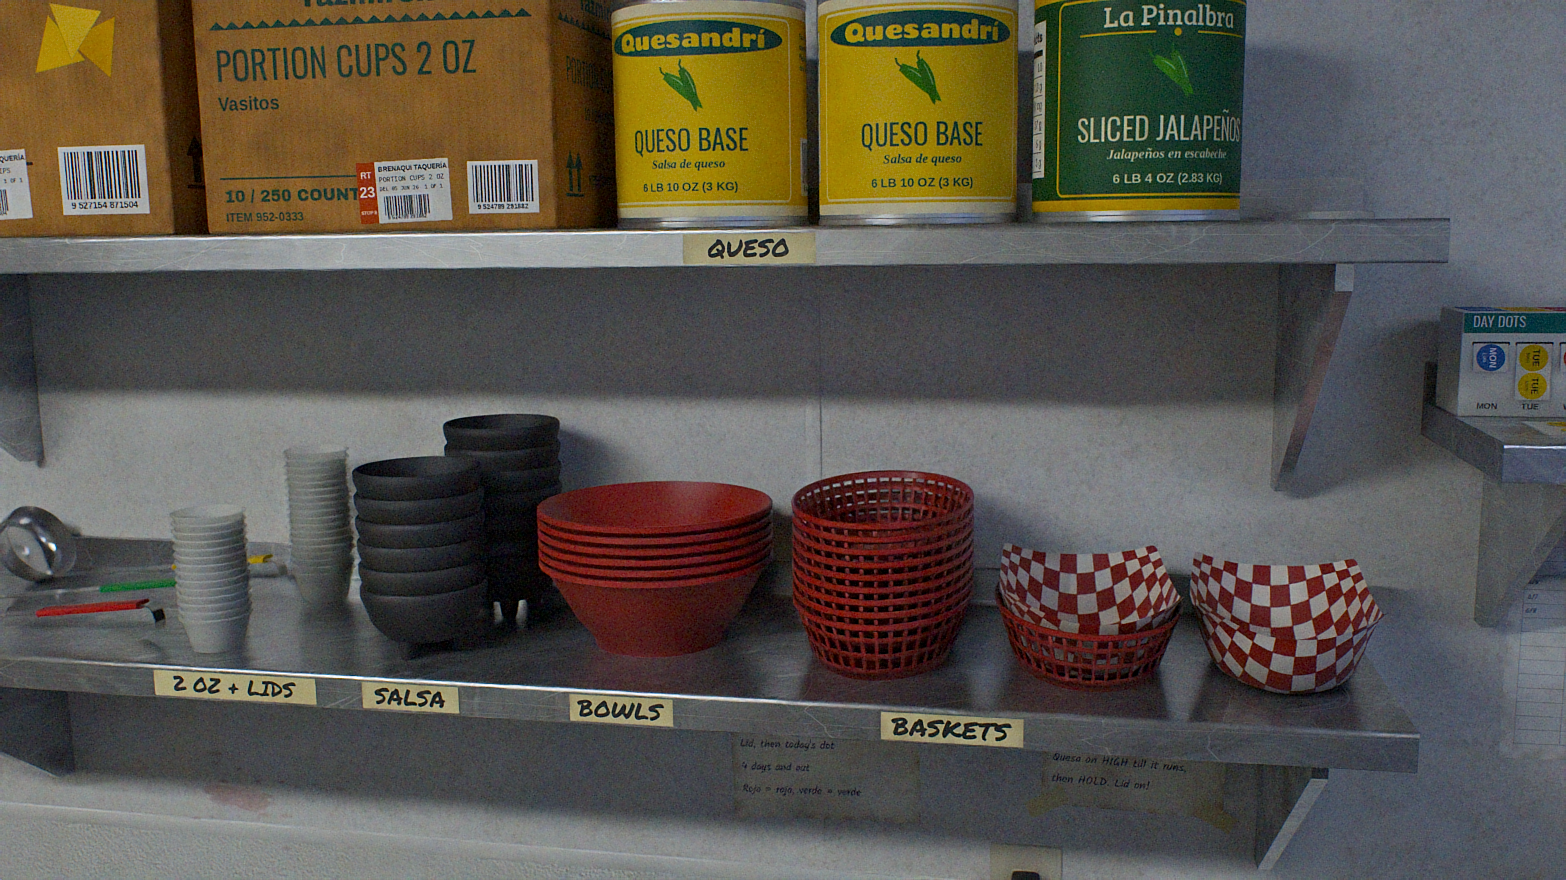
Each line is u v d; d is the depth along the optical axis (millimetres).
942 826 1368
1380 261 931
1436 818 1272
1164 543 1283
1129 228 959
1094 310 1263
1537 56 1158
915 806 1367
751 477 1352
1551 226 1177
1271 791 1213
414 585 1138
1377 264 1209
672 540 1111
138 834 1558
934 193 1035
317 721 1491
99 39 1103
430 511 1133
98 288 1462
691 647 1179
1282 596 1213
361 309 1406
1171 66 988
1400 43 1178
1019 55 1241
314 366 1426
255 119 1101
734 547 1146
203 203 1154
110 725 1544
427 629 1153
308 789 1506
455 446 1268
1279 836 1178
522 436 1256
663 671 1134
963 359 1293
